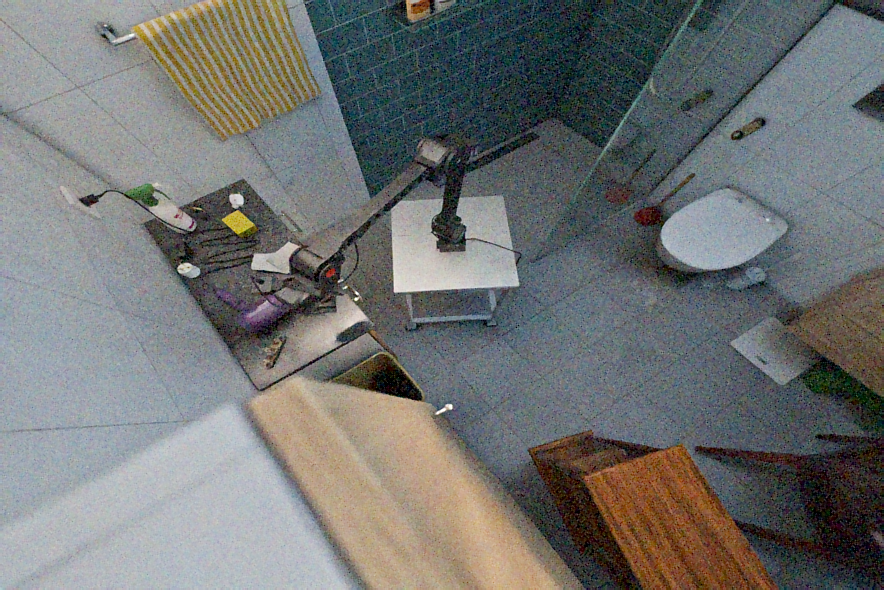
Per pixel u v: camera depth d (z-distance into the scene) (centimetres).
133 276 88.1
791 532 150.6
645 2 162.0
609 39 184.6
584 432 167.1
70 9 86.0
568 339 186.3
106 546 9.8
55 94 97.7
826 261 162.3
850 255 153.5
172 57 97.6
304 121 146.0
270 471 10.4
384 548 9.7
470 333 189.4
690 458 102.4
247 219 118.6
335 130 158.1
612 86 200.3
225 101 115.3
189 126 123.7
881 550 98.1
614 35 181.4
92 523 10.0
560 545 151.8
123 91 105.3
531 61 187.2
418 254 131.2
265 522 9.9
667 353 181.6
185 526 9.9
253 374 101.8
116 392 54.4
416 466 17.3
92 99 103.0
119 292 76.9
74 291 64.1
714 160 169.8
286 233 119.9
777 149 147.8
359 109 155.2
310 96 129.2
